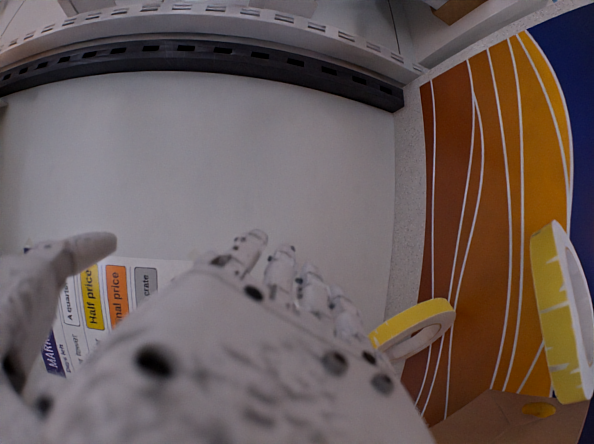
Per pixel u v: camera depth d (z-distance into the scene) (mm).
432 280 268
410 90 302
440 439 109
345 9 277
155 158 248
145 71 232
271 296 84
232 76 269
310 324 62
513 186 163
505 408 111
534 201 141
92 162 222
